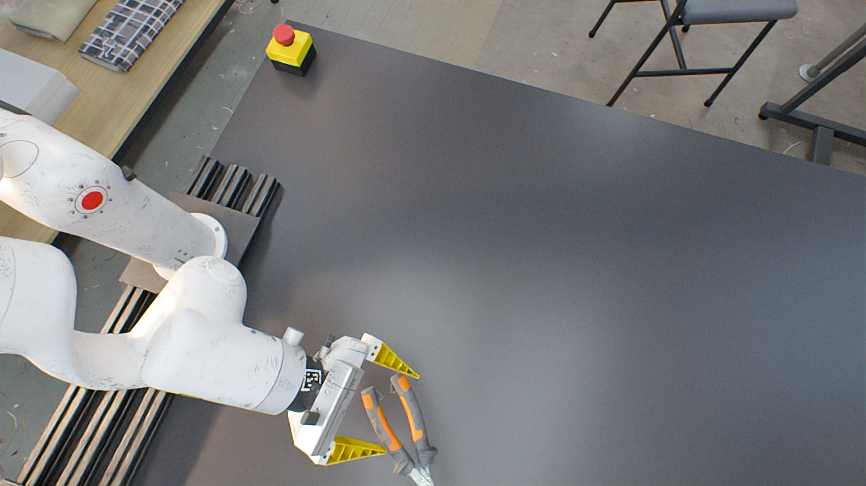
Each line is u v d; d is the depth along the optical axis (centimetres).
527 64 178.9
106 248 153.2
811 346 70.8
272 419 67.2
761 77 177.0
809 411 67.6
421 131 83.7
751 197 79.3
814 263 75.3
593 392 68.5
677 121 170.2
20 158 42.2
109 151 138.5
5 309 27.8
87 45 146.1
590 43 182.4
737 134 168.4
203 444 66.0
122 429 66.7
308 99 86.0
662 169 81.1
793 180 80.4
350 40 90.7
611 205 78.7
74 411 64.7
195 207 74.6
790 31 184.6
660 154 82.1
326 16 186.9
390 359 54.2
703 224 77.6
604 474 64.8
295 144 82.7
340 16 187.0
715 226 77.5
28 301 28.9
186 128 169.0
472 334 71.3
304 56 85.1
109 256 152.3
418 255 75.7
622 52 180.9
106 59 144.1
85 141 139.7
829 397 68.3
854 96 174.1
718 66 178.7
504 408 67.7
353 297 73.3
